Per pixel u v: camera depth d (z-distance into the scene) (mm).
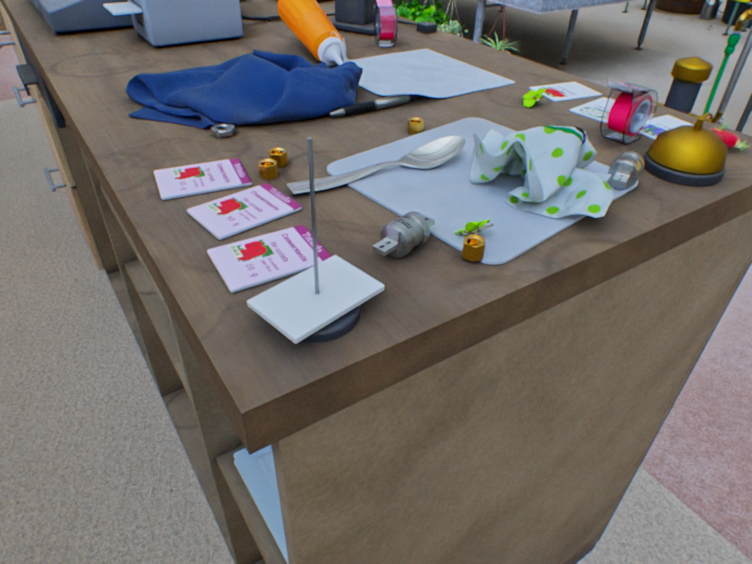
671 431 1425
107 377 1516
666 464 1345
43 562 1115
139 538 1160
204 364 376
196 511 1211
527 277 426
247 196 508
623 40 4814
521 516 737
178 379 1342
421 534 567
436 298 402
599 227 490
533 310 445
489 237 466
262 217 479
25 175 2457
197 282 409
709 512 1246
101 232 1653
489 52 955
